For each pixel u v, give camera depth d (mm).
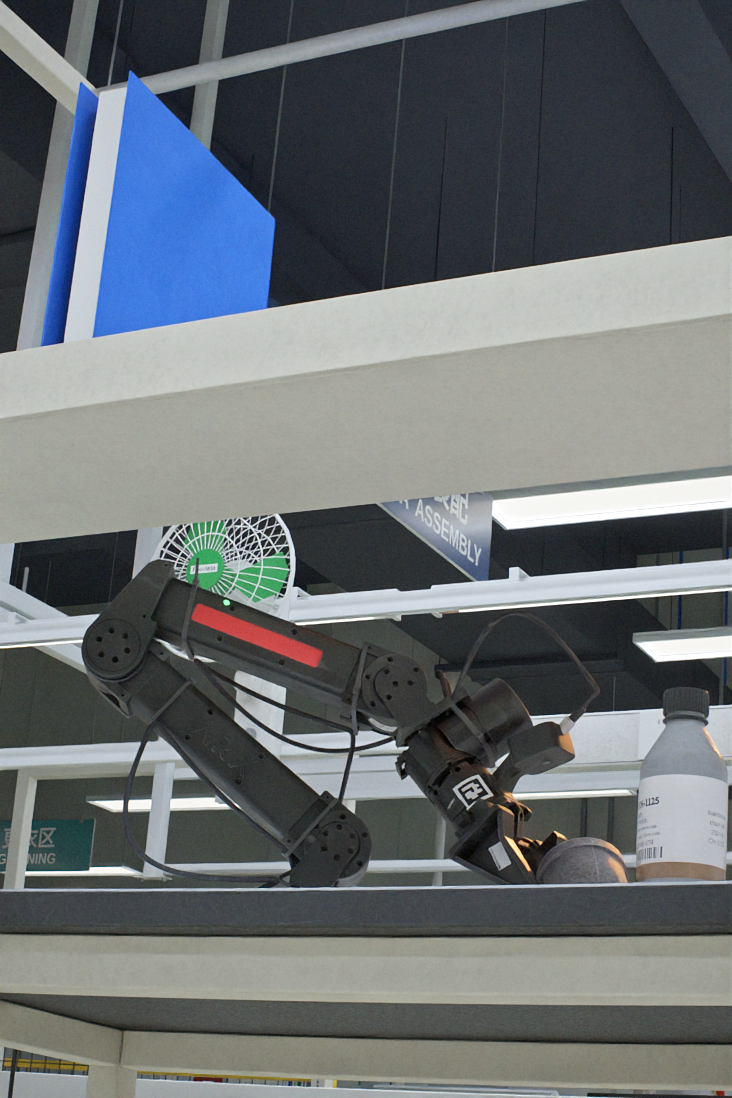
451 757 1743
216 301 1855
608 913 1221
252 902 1337
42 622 4394
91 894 1398
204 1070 2030
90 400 1604
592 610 10255
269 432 1628
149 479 1749
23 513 1856
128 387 1590
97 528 1880
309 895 1319
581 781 5187
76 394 1613
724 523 10176
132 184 1730
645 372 1465
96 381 1608
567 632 10078
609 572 3804
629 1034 1775
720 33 7367
